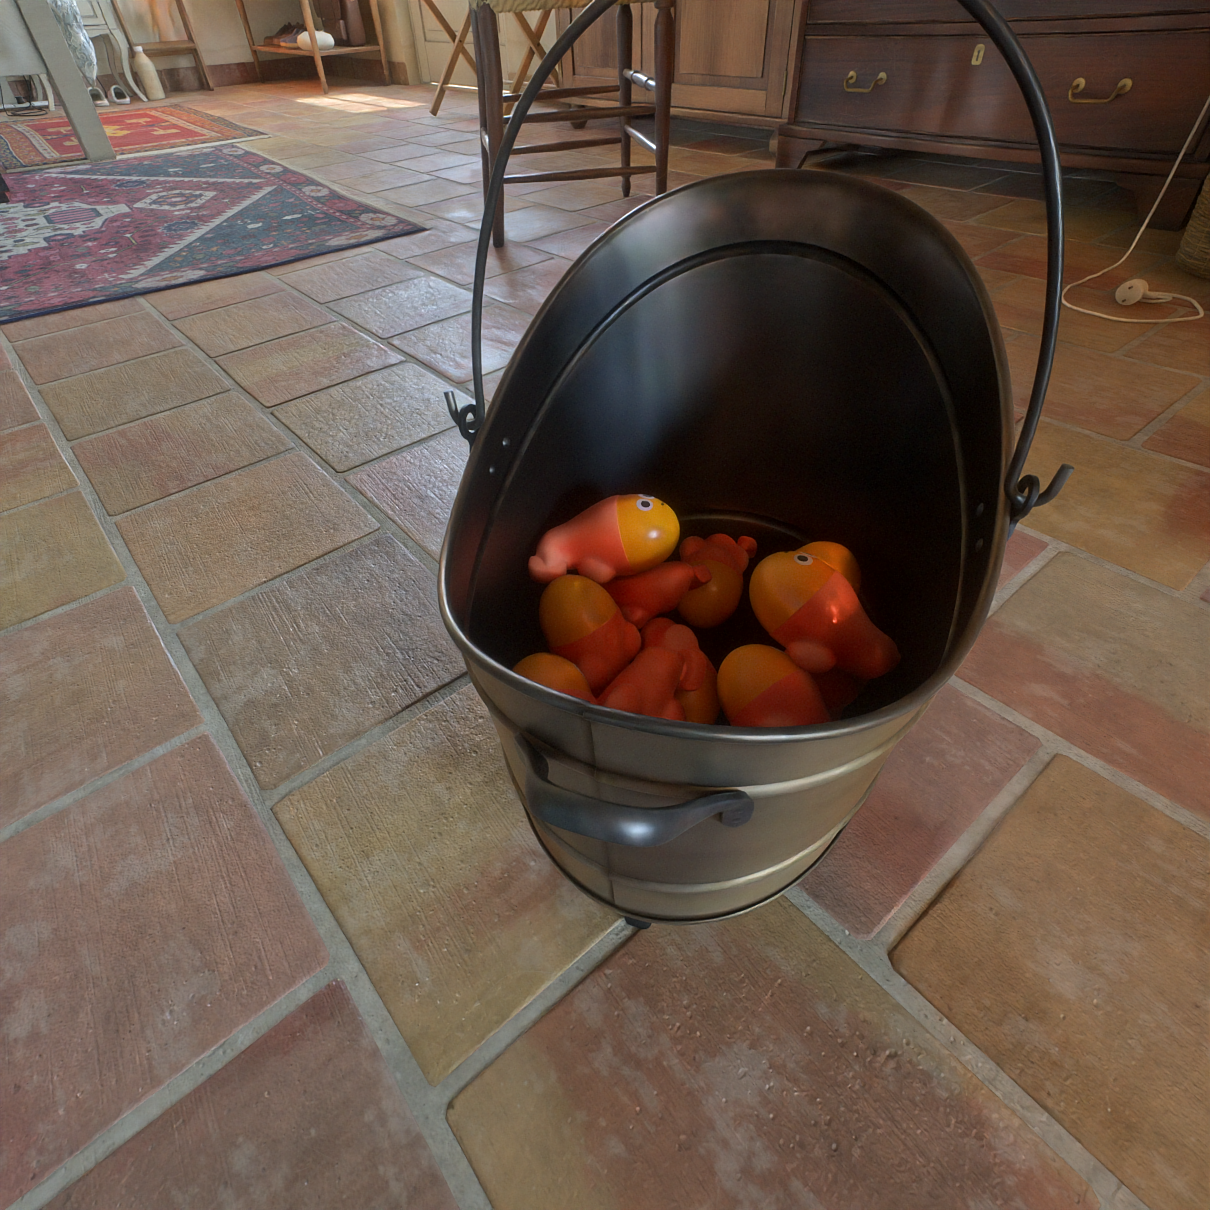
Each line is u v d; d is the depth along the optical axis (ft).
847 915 1.580
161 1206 1.275
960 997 1.445
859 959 1.512
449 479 3.021
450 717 2.055
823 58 6.193
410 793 1.871
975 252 4.866
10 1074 1.442
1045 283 4.363
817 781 1.093
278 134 10.267
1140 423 3.079
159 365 4.118
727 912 1.435
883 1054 1.379
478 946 1.569
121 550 2.767
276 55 15.722
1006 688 2.032
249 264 5.442
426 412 3.494
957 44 5.422
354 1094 1.375
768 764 1.027
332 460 3.192
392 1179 1.278
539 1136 1.310
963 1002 1.438
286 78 15.993
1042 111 0.992
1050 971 1.475
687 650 1.649
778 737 0.952
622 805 0.916
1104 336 3.749
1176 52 4.599
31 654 2.346
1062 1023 1.406
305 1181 1.284
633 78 5.577
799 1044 1.398
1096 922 1.543
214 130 10.601
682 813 0.960
